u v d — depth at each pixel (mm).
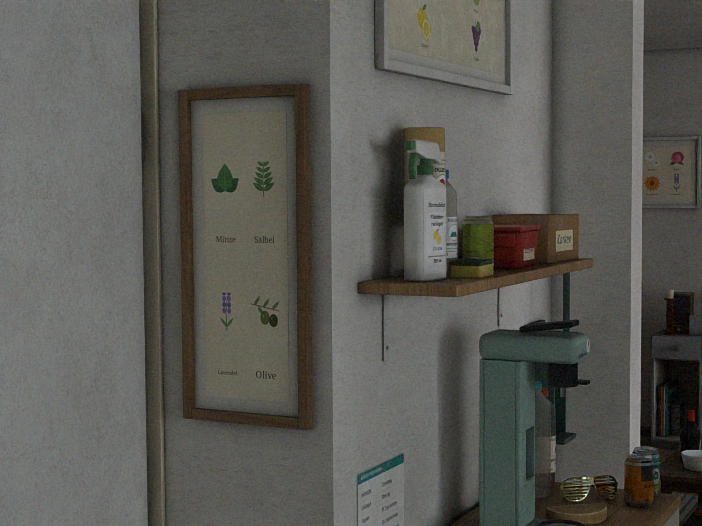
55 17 2023
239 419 2234
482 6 2774
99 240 2159
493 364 2514
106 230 2180
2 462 1907
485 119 2833
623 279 3226
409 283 2203
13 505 1936
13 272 1926
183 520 2331
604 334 3258
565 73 3266
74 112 2080
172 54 2282
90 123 2126
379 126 2318
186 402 2286
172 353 2321
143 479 2316
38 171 1985
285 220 2180
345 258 2201
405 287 2200
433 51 2523
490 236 2500
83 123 2106
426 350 2547
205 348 2274
